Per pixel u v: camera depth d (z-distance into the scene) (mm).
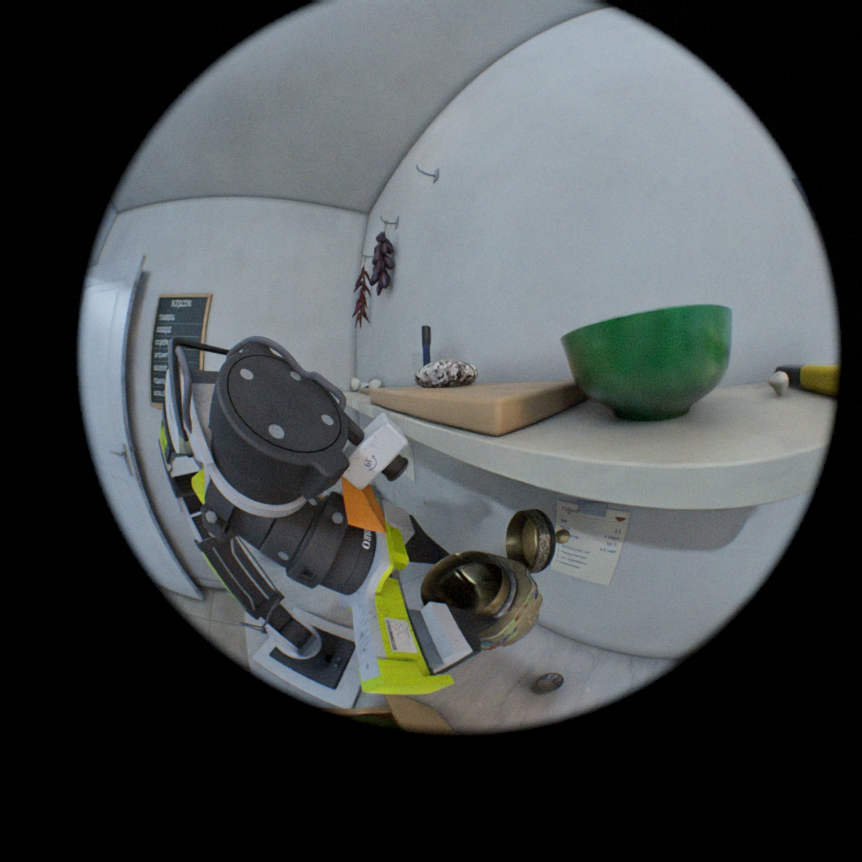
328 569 58
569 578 185
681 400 67
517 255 307
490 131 339
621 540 151
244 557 100
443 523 449
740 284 76
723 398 74
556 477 74
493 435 111
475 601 122
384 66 267
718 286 100
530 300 291
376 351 823
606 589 134
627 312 188
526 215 289
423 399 168
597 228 205
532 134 255
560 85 170
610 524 170
